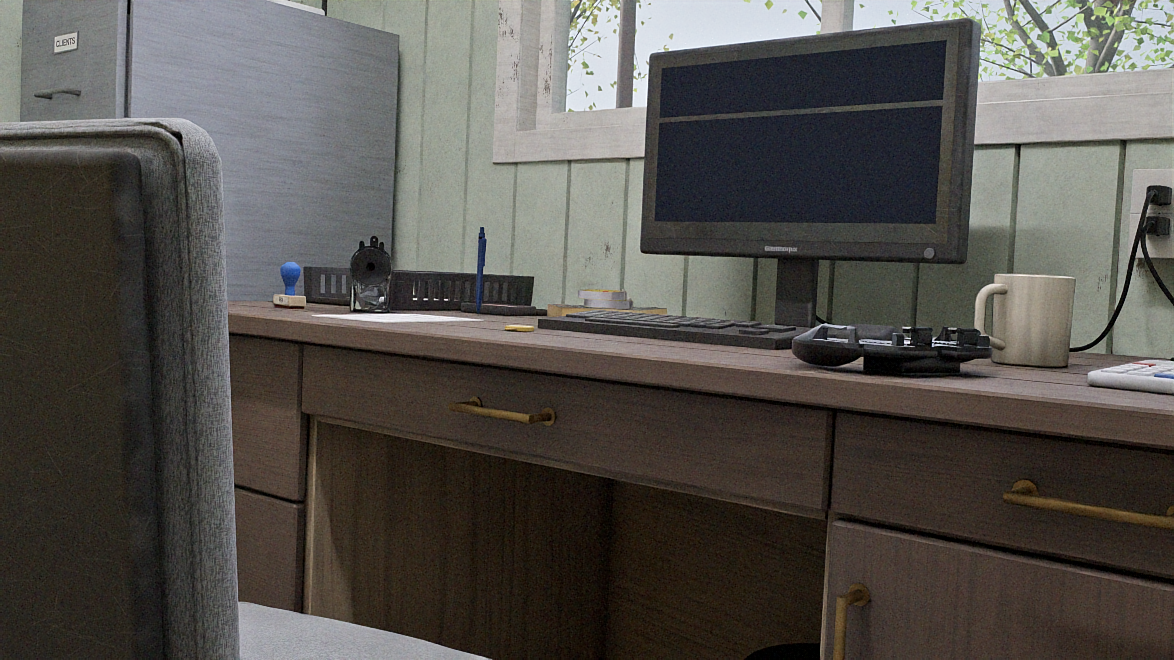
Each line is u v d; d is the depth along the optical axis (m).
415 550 1.601
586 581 1.929
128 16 1.883
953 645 0.885
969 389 0.848
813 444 0.963
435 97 2.304
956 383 0.895
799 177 1.498
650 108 1.657
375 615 1.548
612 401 1.104
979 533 0.871
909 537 0.910
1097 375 0.921
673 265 1.925
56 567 0.566
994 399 0.833
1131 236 1.412
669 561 1.897
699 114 1.600
